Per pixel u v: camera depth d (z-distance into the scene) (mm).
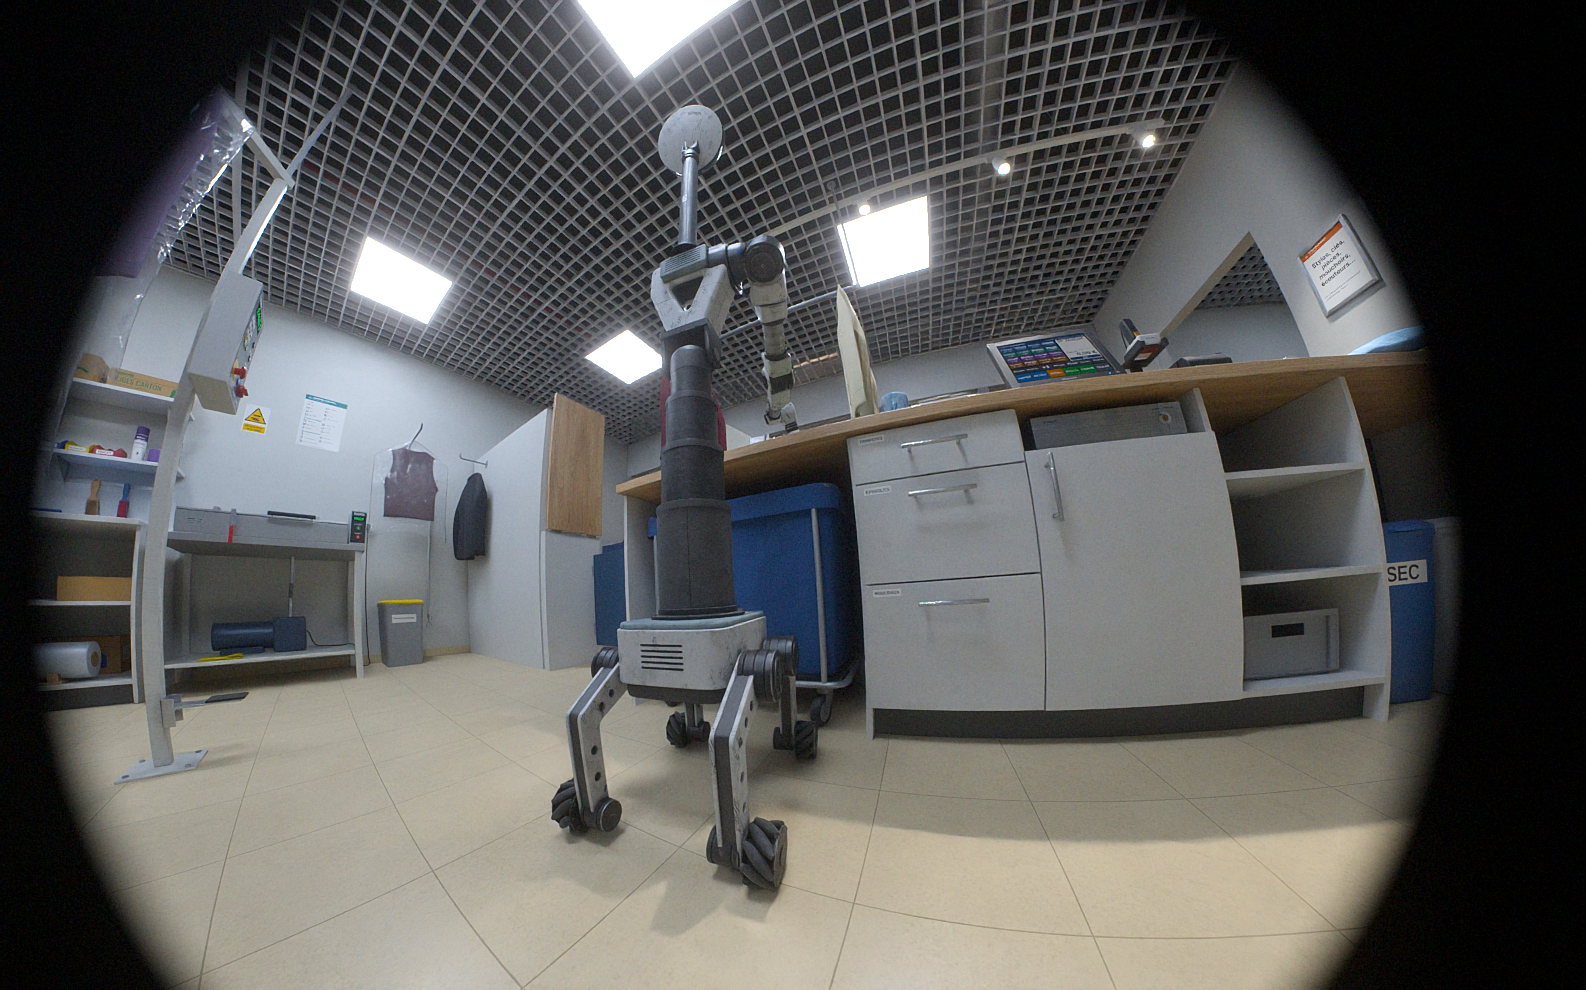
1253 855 203
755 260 677
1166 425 538
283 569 1459
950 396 936
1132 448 565
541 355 2617
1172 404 527
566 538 2128
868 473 876
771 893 386
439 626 2436
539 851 452
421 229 1543
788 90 911
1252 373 392
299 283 1213
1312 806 206
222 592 1135
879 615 853
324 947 192
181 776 341
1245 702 448
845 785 657
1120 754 533
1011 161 1091
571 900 360
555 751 849
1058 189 1156
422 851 396
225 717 674
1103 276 1658
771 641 702
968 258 1759
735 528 1163
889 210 1499
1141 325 1564
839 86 1147
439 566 2476
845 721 1021
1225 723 469
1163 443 528
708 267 700
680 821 564
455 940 261
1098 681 594
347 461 1828
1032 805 470
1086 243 1438
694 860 459
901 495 835
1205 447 477
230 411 555
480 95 739
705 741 882
